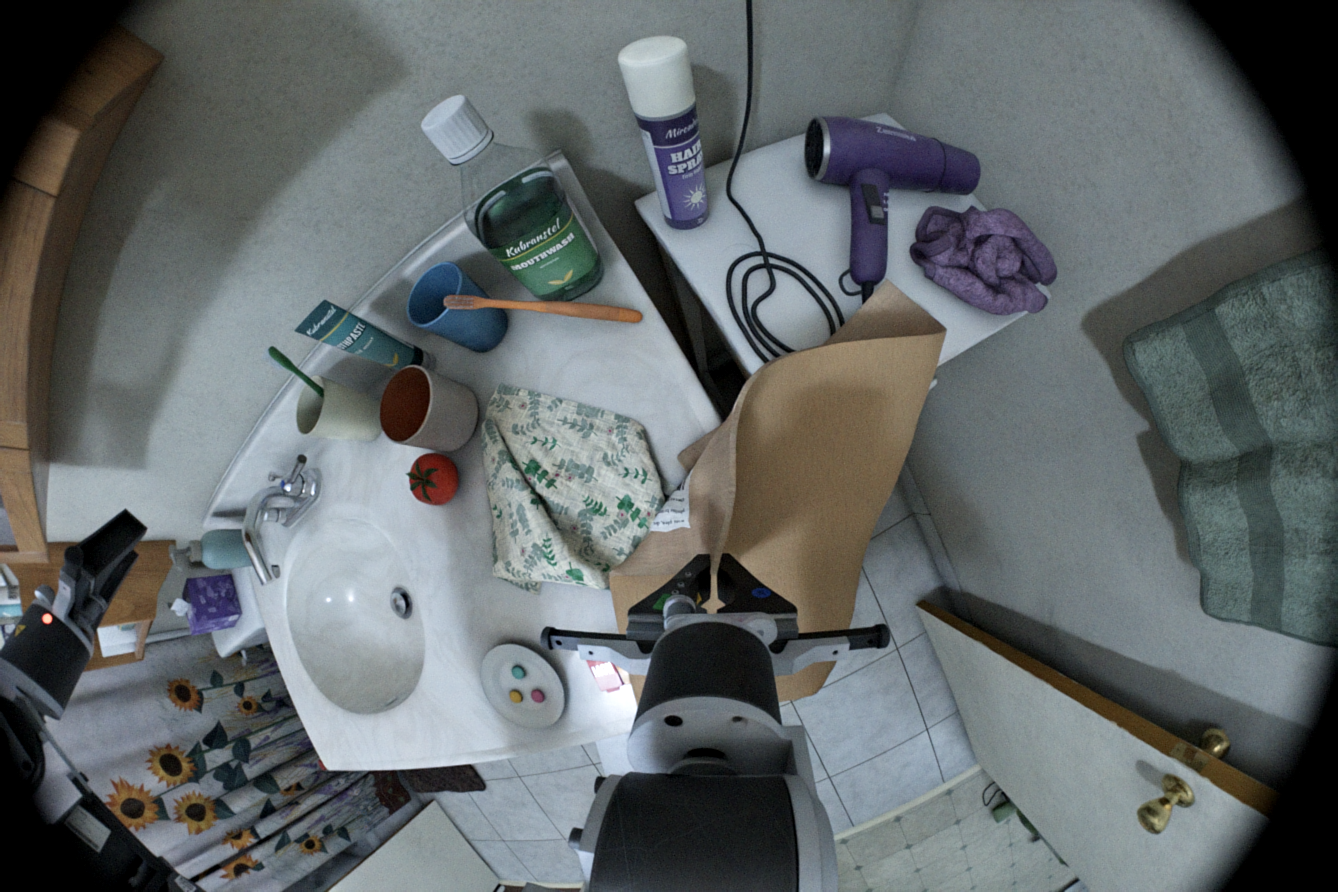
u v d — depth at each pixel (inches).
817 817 2.50
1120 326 8.39
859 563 11.35
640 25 7.34
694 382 13.25
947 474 29.55
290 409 14.45
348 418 13.80
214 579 20.04
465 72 6.87
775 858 1.98
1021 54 5.05
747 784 2.94
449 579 14.67
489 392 14.98
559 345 14.50
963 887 28.27
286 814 24.97
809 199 13.81
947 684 36.22
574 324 14.46
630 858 2.12
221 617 19.06
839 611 11.01
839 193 13.55
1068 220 8.45
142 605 10.68
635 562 11.25
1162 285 5.53
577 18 6.50
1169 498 7.89
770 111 12.65
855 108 13.20
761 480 11.15
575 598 13.49
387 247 11.48
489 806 46.90
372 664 20.63
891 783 35.84
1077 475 14.16
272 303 9.86
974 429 23.09
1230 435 3.42
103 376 5.02
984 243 10.22
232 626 21.49
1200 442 4.74
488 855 46.16
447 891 35.08
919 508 37.59
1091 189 6.52
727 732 3.93
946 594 37.73
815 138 11.74
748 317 13.70
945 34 7.05
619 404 13.78
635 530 12.85
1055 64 4.19
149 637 21.16
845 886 33.99
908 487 38.33
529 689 13.39
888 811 35.14
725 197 14.57
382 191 9.21
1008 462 20.45
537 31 6.50
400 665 20.63
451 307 11.02
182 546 16.47
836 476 10.62
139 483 9.71
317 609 20.05
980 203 12.06
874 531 40.52
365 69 5.09
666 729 4.05
